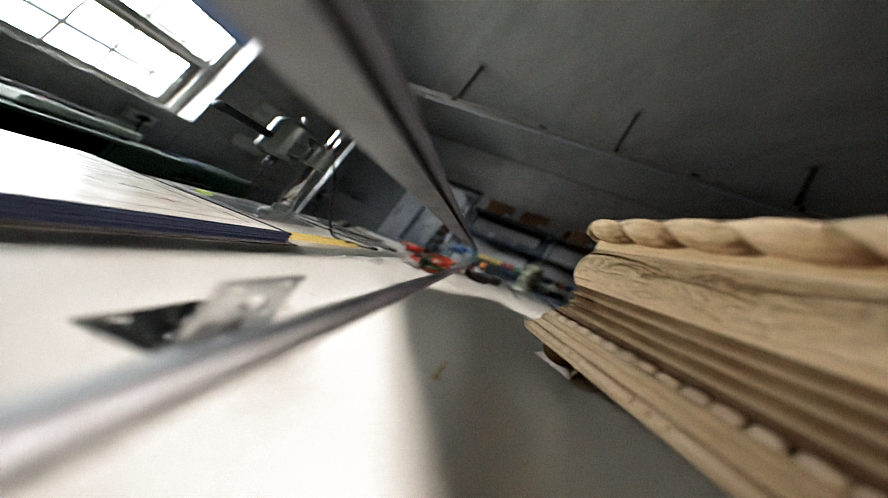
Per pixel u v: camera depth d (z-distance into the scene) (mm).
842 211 1770
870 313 79
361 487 61
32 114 662
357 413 83
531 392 146
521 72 1619
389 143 86
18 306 75
